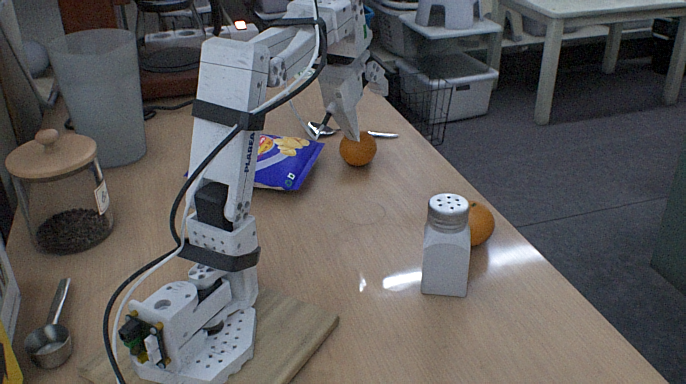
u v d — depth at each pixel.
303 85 0.483
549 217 2.332
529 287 0.630
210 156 0.461
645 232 2.234
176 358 0.483
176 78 1.079
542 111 3.016
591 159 2.733
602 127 3.021
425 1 2.924
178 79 1.080
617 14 2.893
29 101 1.125
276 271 0.660
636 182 2.549
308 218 0.750
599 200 2.432
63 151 0.677
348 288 0.633
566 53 3.729
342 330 0.580
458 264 0.598
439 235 0.590
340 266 0.666
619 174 2.610
